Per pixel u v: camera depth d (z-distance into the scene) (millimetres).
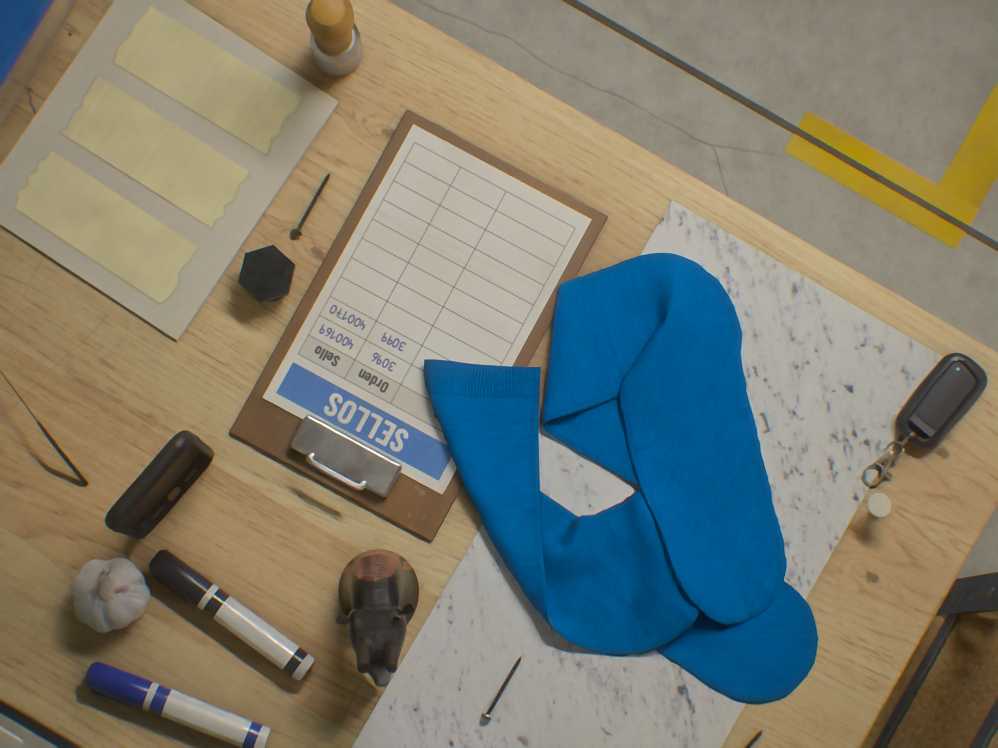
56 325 1863
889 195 2739
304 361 1857
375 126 1879
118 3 1883
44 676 1838
